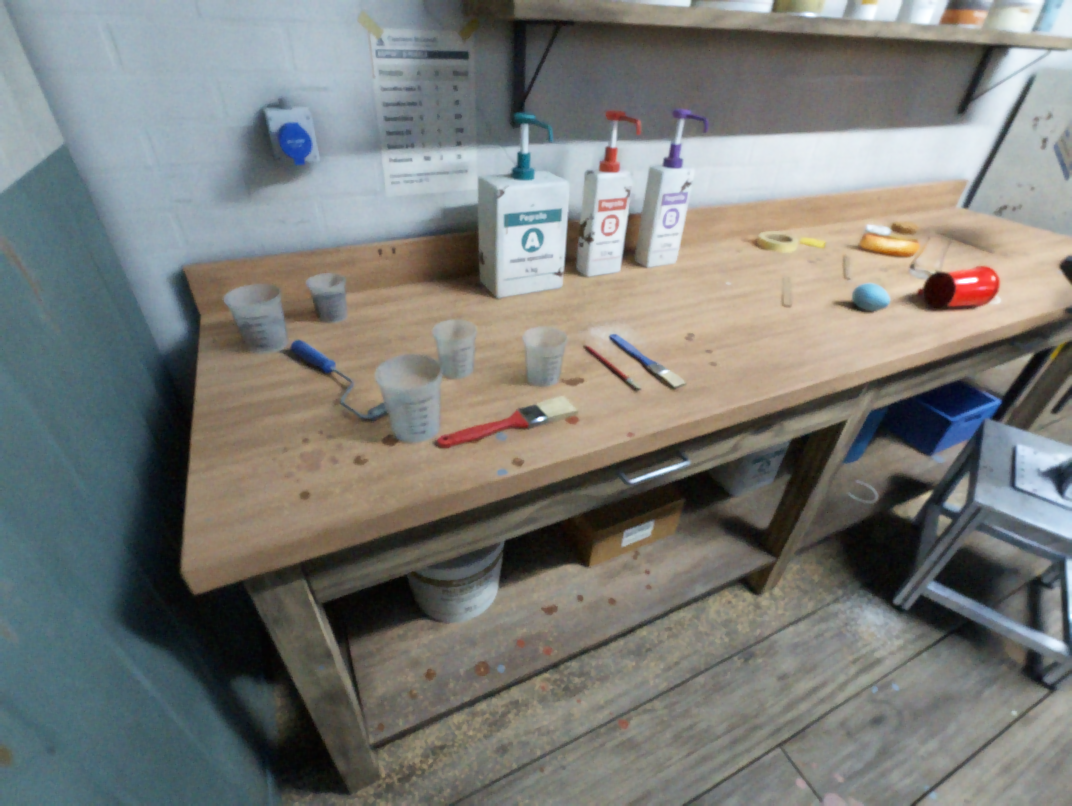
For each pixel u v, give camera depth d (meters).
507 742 1.230
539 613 1.311
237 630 1.132
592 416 0.824
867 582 1.632
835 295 1.251
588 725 1.267
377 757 1.195
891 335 1.090
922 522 1.685
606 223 1.211
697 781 1.177
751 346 1.028
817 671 1.393
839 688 1.358
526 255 1.128
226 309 1.070
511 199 1.043
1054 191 1.797
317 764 1.179
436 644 1.235
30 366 0.573
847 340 1.064
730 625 1.496
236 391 0.845
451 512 0.703
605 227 1.216
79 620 0.543
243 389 0.850
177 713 0.722
